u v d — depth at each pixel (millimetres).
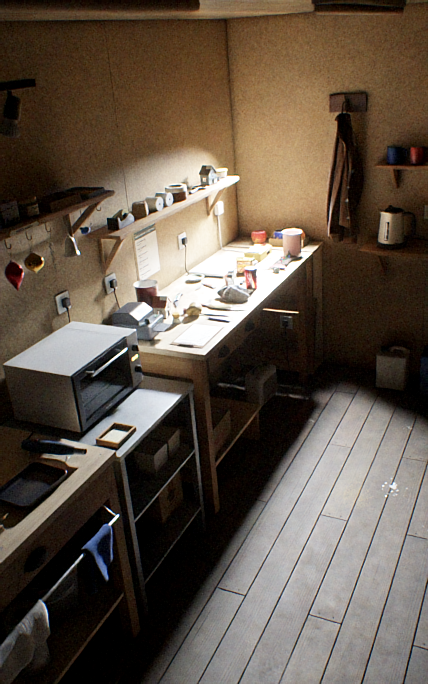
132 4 1112
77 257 2922
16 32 2435
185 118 3646
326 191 4125
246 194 4357
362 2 2372
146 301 3266
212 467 3136
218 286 3614
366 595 2720
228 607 2710
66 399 2439
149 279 3339
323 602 2701
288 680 2385
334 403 4142
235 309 3291
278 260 3896
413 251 3796
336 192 3921
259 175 4265
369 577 2808
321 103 3918
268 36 3885
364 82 3771
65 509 2067
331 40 3752
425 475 3421
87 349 2584
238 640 2557
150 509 2920
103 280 3122
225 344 3079
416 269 4093
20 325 2641
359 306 4353
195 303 3232
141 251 3392
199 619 2664
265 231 4410
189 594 2787
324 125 3963
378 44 3660
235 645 2537
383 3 2651
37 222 2304
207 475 3153
